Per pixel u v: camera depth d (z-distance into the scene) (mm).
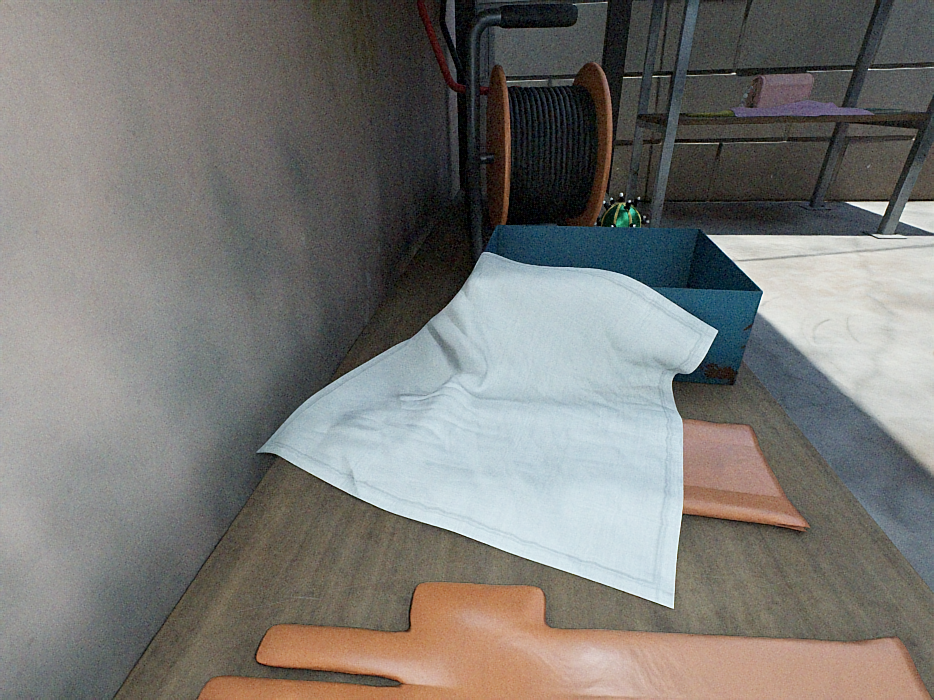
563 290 393
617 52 1124
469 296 409
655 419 356
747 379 420
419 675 209
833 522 281
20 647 197
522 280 400
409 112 835
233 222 334
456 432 354
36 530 202
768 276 1159
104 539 236
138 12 246
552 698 201
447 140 1265
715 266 476
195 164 293
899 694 198
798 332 892
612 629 228
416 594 241
